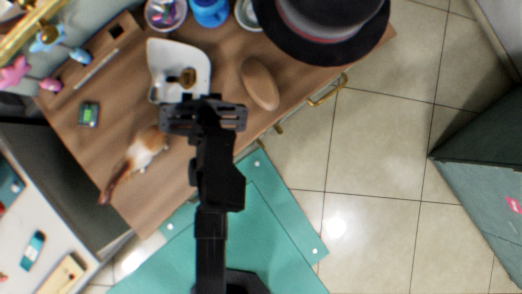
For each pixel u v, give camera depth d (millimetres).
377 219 1854
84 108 629
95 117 643
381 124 1773
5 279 556
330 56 737
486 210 1714
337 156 1715
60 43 467
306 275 934
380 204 1846
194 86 730
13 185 536
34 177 580
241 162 1526
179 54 702
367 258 1868
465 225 2065
